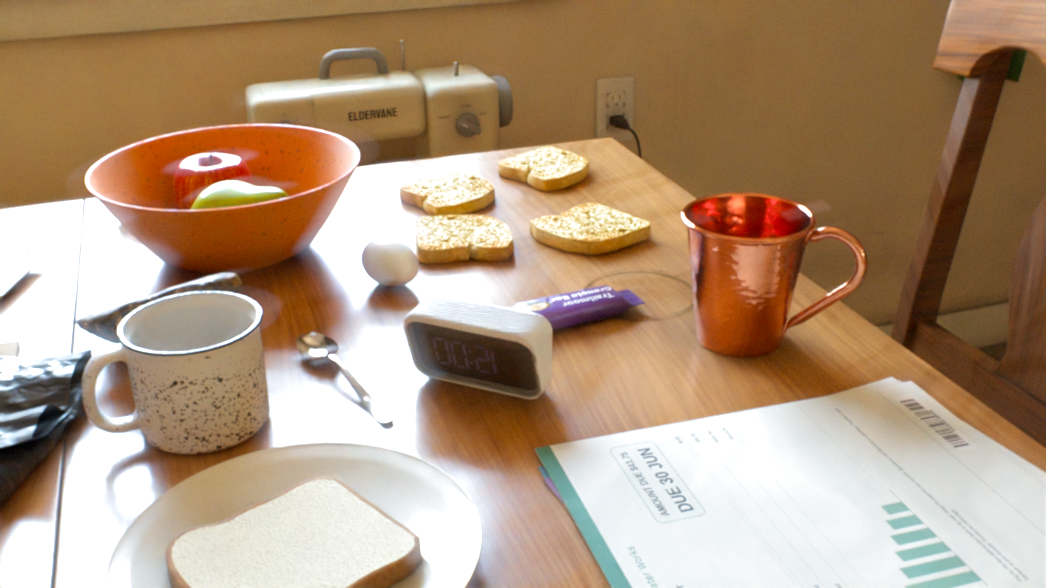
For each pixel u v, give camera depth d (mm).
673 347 833
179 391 684
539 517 644
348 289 937
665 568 595
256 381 716
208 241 906
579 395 770
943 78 2093
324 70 1590
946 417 730
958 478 667
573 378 792
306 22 1671
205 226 890
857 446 700
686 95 1930
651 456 694
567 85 1850
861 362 807
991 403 1144
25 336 866
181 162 1064
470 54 1774
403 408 758
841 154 2087
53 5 1535
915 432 714
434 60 1759
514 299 914
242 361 699
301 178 1069
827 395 765
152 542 605
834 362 808
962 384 1184
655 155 1958
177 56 1630
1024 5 1078
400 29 1721
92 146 1643
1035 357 1090
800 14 1938
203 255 924
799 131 2036
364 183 1182
